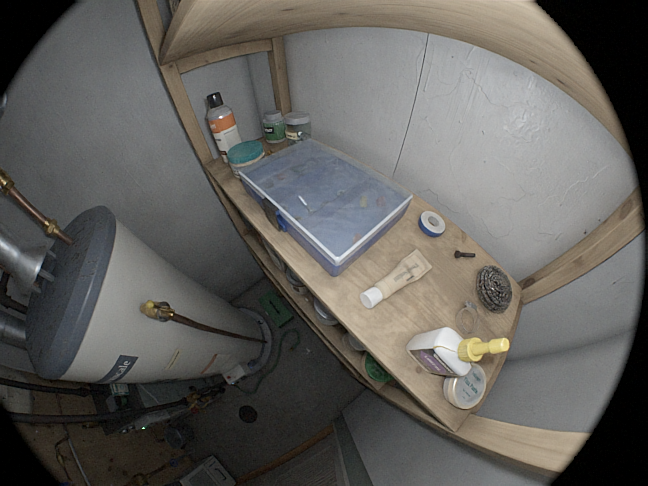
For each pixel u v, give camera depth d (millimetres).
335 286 253
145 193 571
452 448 224
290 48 320
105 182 416
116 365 245
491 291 196
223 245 1099
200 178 717
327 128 460
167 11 162
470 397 130
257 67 457
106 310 232
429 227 277
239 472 780
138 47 203
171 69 224
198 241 940
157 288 404
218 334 690
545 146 99
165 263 516
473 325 199
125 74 241
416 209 320
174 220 753
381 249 279
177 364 454
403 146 325
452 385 146
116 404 448
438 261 260
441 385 165
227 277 1340
